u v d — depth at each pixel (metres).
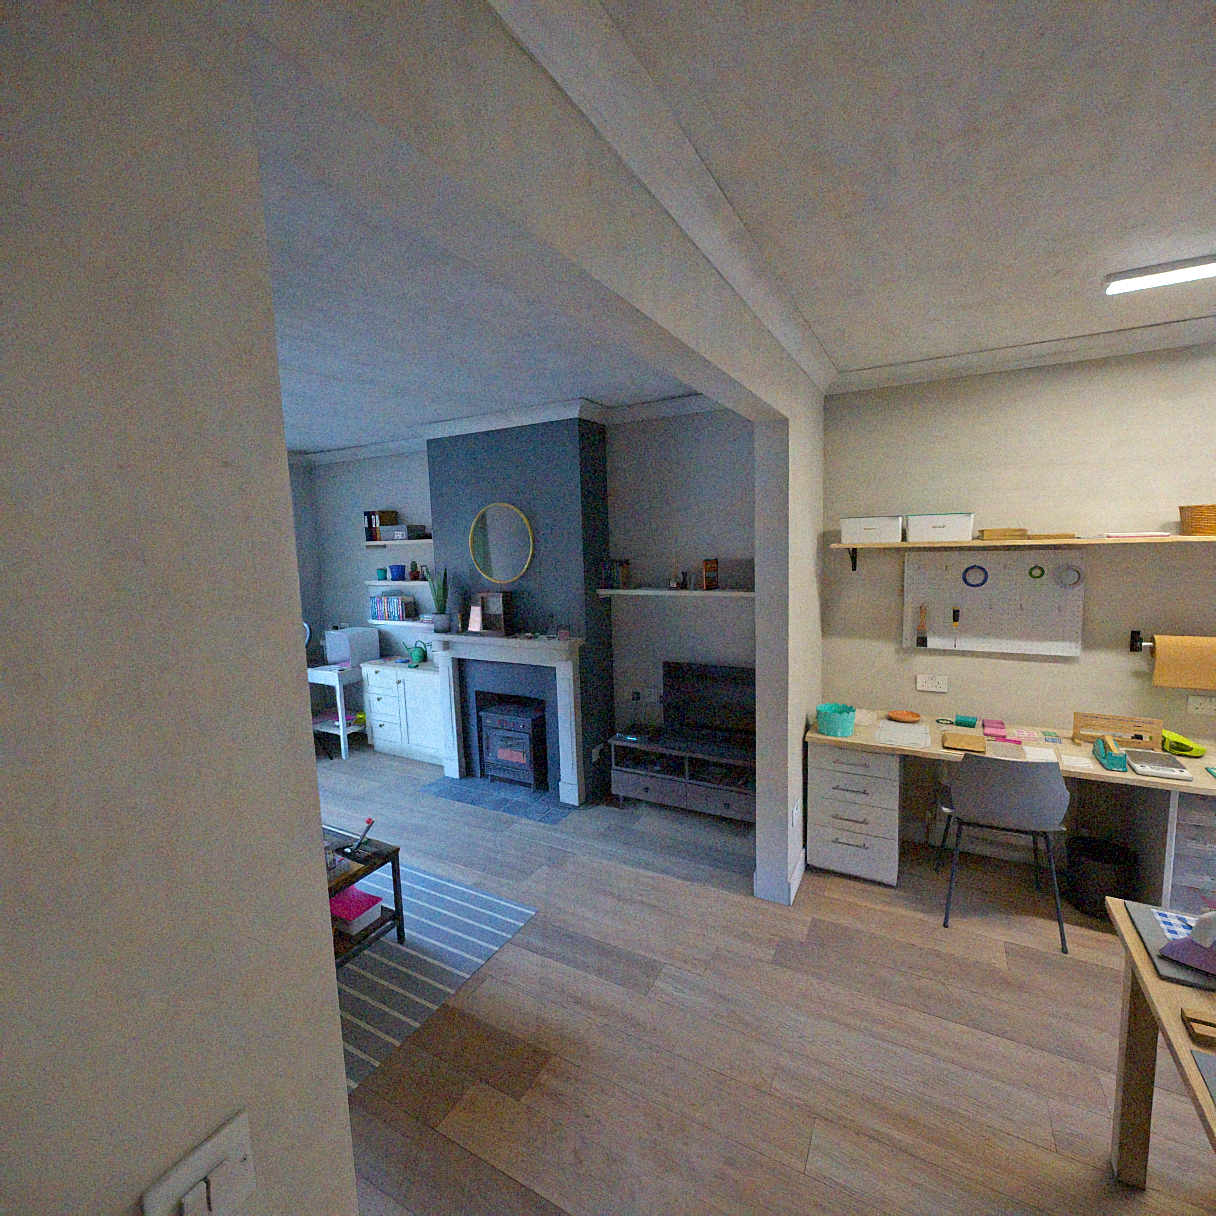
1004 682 3.037
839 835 2.970
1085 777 2.429
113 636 0.466
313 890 0.624
